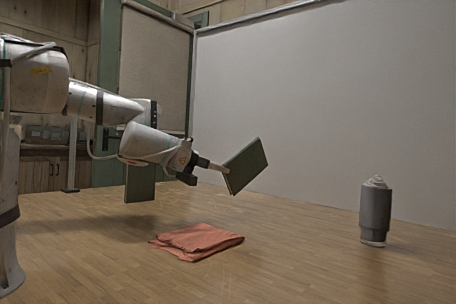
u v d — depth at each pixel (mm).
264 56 1561
